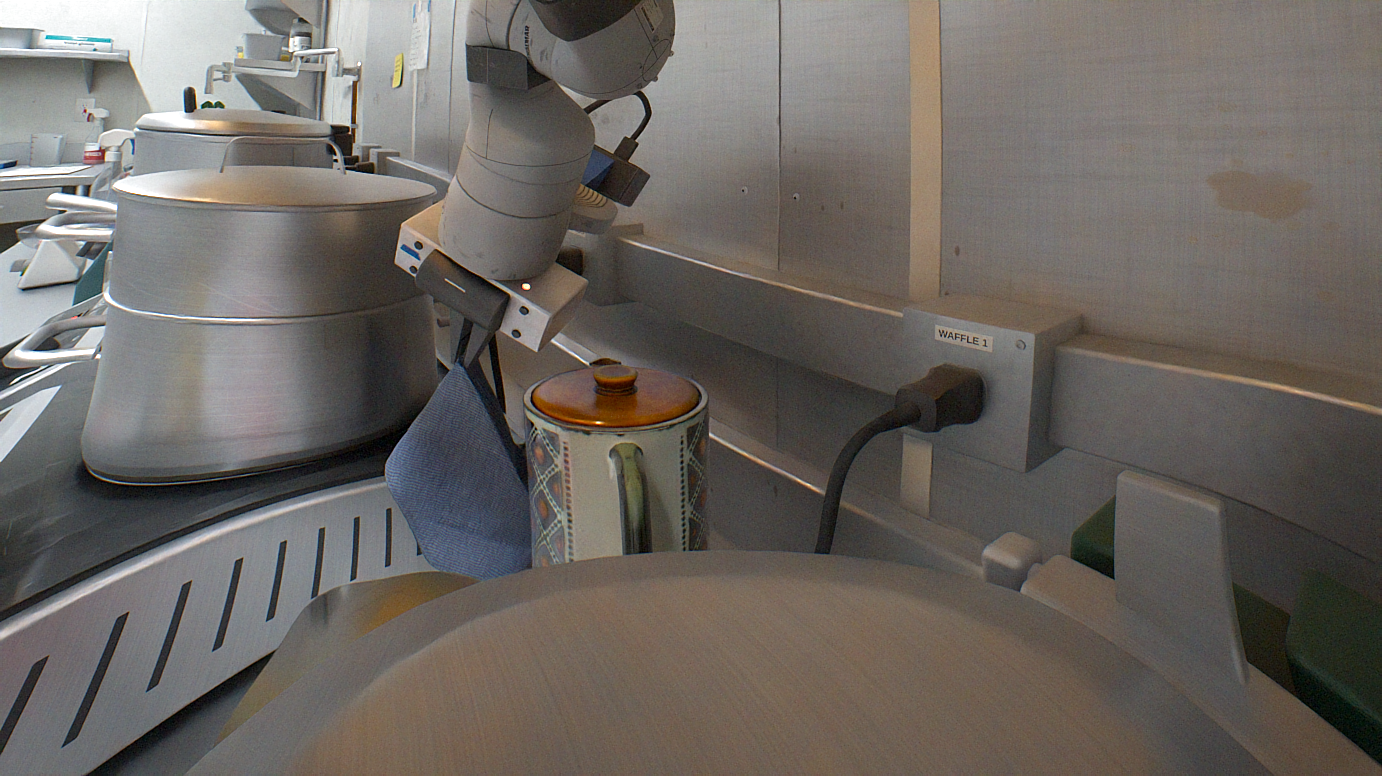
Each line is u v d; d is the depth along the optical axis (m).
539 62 0.360
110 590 0.335
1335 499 0.230
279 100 3.331
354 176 0.571
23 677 0.323
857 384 0.426
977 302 0.387
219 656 0.357
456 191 0.399
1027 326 0.334
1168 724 0.111
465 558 0.422
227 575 0.360
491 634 0.121
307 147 1.112
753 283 0.511
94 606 0.333
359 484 0.411
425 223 0.438
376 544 0.405
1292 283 0.275
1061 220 0.372
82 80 2.770
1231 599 0.126
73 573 0.337
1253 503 0.249
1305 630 0.136
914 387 0.331
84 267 1.119
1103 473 0.323
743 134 0.585
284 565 0.375
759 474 0.486
